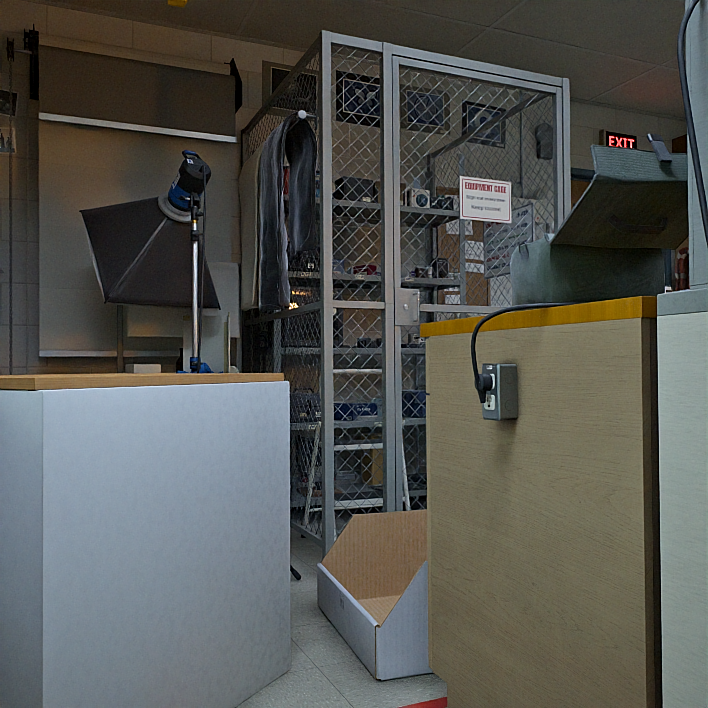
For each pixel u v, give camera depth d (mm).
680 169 1181
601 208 1192
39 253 3291
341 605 2076
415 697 1696
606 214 1210
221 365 3201
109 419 1325
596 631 1125
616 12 3595
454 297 4363
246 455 1699
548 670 1234
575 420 1170
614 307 1089
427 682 1777
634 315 1051
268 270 2898
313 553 3022
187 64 3585
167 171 3535
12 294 3385
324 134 2702
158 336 3236
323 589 2275
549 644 1231
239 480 1673
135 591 1378
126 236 2818
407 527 2453
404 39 3873
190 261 2880
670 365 994
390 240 2808
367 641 1843
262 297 2914
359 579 2400
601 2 3495
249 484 1708
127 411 1365
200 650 1544
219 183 3639
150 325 3223
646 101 4809
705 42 996
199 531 1546
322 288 2701
